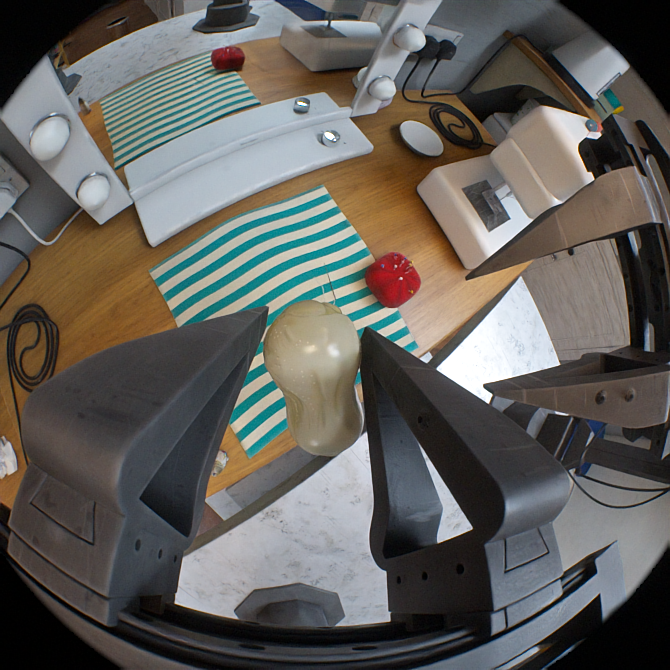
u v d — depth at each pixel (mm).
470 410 51
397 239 405
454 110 489
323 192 380
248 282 345
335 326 77
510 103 676
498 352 480
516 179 263
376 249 394
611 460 238
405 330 389
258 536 344
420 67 393
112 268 300
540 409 399
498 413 52
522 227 389
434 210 406
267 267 352
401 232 408
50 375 253
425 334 400
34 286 256
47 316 259
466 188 361
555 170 209
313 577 353
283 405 339
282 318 79
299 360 73
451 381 65
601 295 837
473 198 362
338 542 372
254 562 335
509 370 484
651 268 65
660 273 51
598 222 51
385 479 64
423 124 432
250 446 323
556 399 65
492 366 473
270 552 344
